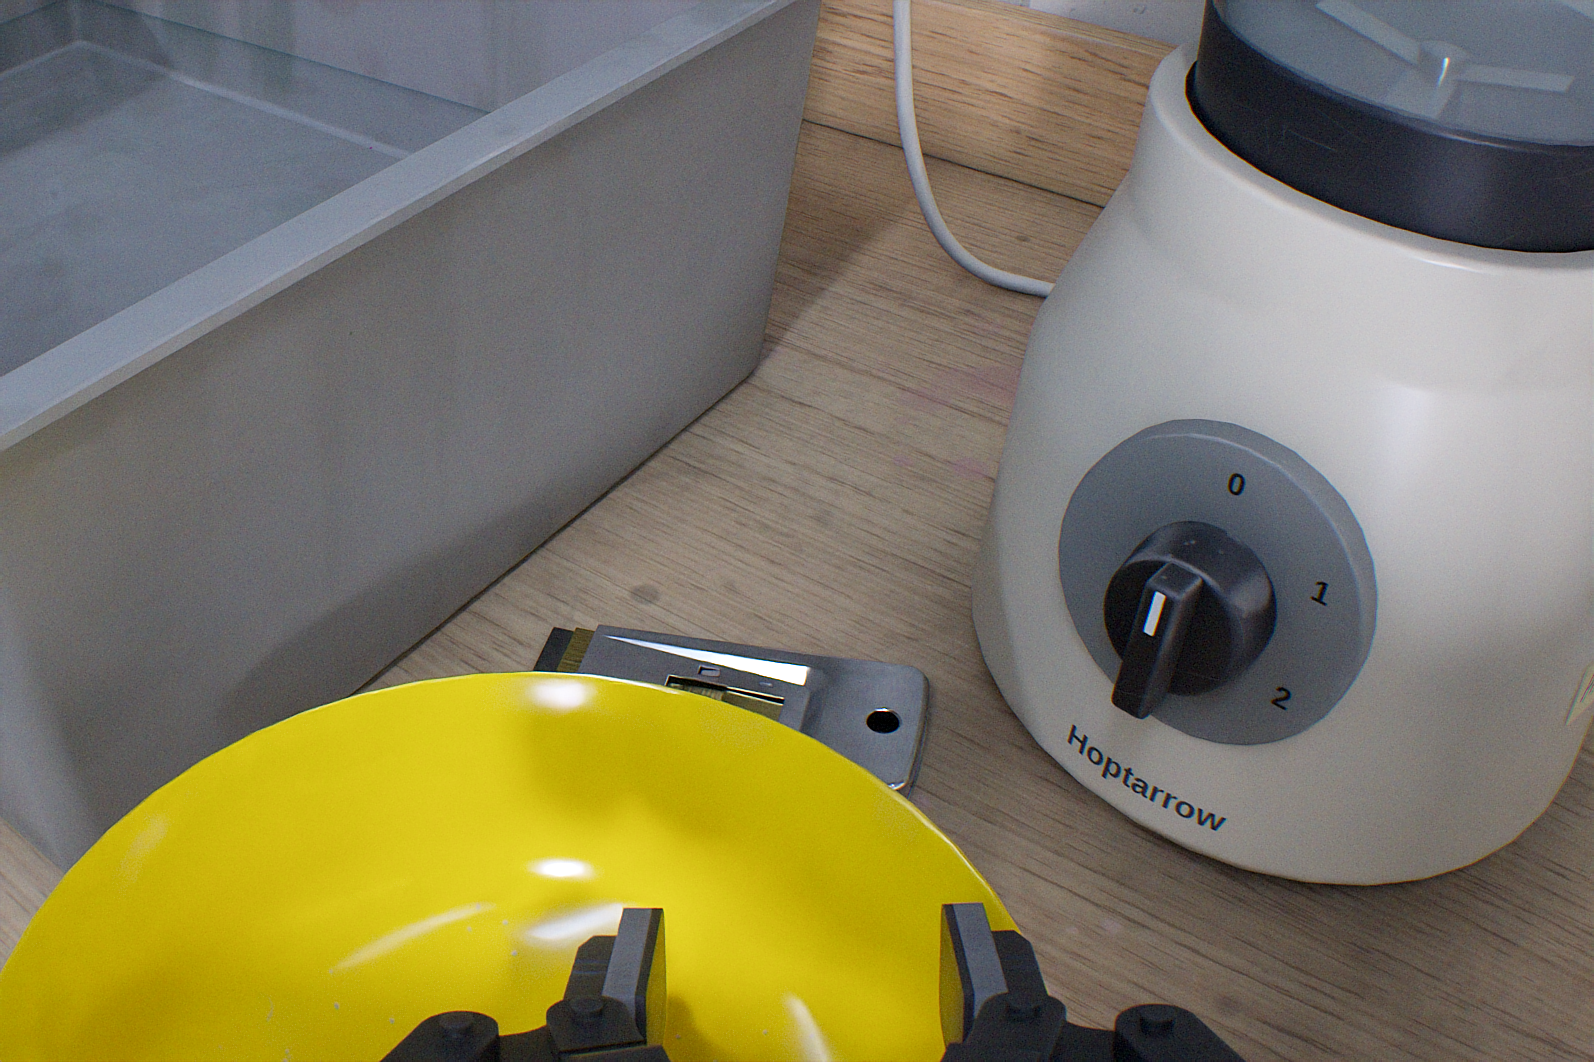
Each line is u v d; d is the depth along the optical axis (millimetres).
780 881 305
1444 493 266
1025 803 360
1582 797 326
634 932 246
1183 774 320
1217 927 321
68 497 304
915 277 568
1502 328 253
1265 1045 293
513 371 406
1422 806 293
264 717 387
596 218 406
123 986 293
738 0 406
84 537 312
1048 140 603
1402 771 290
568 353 423
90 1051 282
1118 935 324
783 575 440
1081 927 328
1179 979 312
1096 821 352
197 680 360
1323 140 271
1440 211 258
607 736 318
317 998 317
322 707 316
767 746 301
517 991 320
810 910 300
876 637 414
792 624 423
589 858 327
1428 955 302
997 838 353
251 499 347
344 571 386
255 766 312
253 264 308
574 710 318
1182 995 308
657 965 244
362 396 362
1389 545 273
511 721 321
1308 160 275
